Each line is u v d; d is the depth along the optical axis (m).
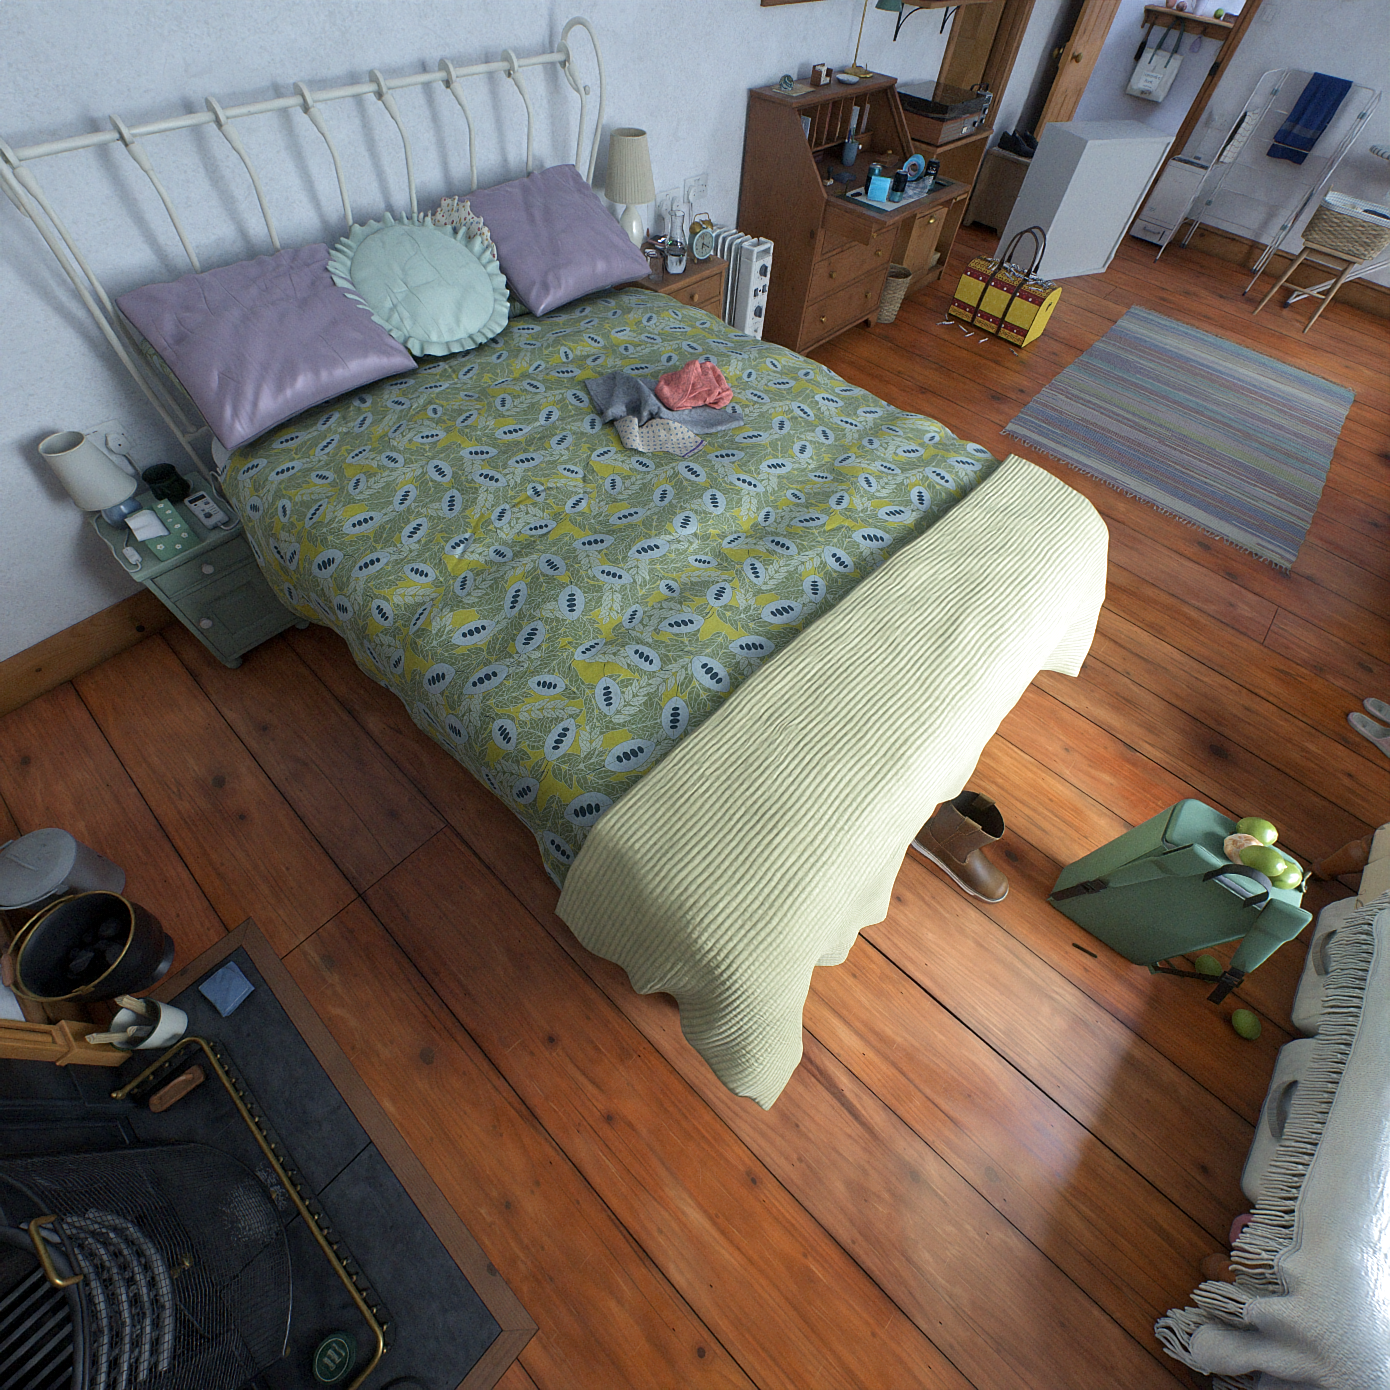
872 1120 1.393
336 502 1.375
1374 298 4.118
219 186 1.508
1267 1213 1.129
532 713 1.109
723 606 1.233
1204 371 3.490
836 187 2.657
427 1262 1.211
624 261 1.961
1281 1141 1.330
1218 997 1.447
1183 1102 1.442
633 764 1.059
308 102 1.432
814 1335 1.183
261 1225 1.225
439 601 1.249
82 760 1.768
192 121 1.322
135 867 1.608
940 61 3.287
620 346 1.783
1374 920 1.363
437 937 1.560
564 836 1.081
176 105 1.368
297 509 1.390
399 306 1.625
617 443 1.519
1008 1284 1.241
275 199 1.607
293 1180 1.260
